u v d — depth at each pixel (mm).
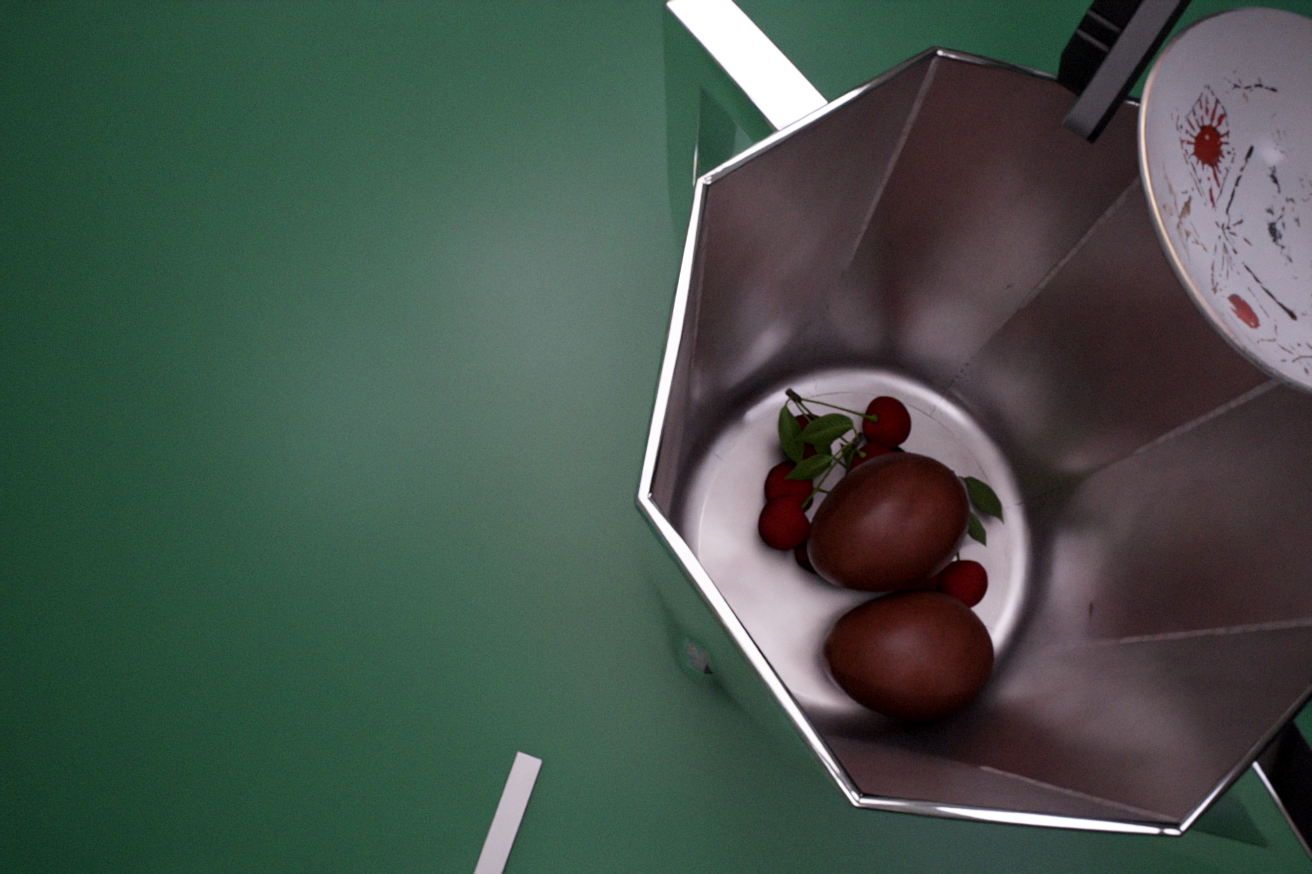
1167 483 314
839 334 425
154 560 460
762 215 259
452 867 423
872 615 377
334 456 476
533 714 443
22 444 476
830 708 411
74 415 481
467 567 462
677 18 246
